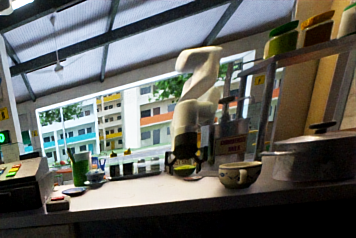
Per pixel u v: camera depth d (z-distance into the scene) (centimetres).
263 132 68.8
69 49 477.1
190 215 95.6
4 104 372.0
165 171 91.5
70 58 545.1
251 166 46.5
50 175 93.9
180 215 96.7
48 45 491.7
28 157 88.1
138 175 90.0
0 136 94.4
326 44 58.1
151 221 101.2
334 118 92.7
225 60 564.9
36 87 652.7
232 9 431.4
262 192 45.2
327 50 60.8
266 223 69.7
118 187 78.7
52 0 313.7
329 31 59.8
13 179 69.8
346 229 48.5
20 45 469.2
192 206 49.8
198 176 66.2
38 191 66.7
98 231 110.2
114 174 93.1
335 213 50.3
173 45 534.5
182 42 527.5
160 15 417.1
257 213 72.9
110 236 109.4
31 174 68.6
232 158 71.3
